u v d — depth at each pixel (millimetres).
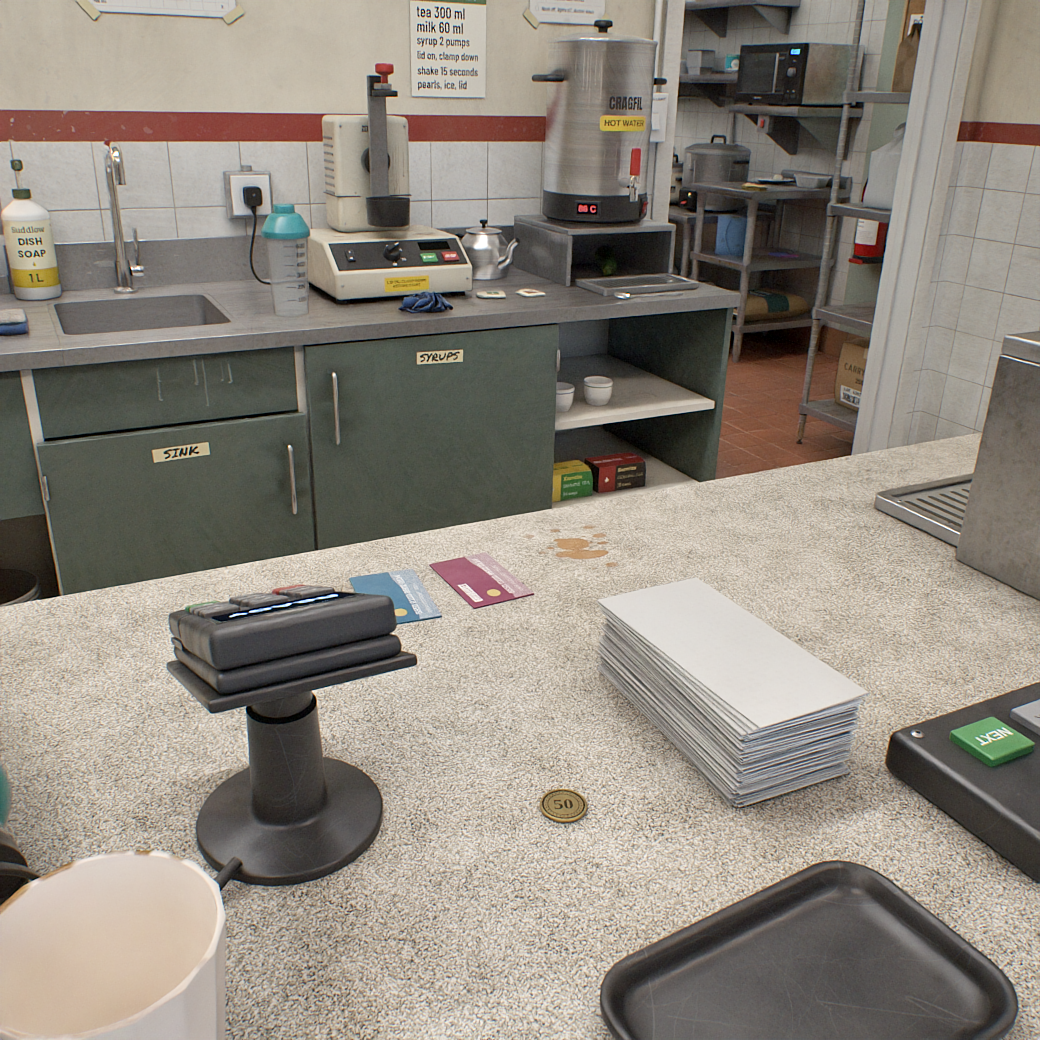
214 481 1883
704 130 6179
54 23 1959
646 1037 422
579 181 2298
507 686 669
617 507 962
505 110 2438
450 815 550
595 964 458
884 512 966
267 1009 432
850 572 842
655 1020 429
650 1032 424
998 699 618
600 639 677
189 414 1834
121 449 1783
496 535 895
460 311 2030
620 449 2719
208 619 462
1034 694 624
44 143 2026
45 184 2053
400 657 442
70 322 2046
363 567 830
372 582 801
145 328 2117
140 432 1793
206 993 353
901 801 569
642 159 2321
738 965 458
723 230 5332
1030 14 2929
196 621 473
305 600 476
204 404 1840
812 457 3954
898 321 3372
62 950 392
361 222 2193
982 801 532
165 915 402
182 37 2068
